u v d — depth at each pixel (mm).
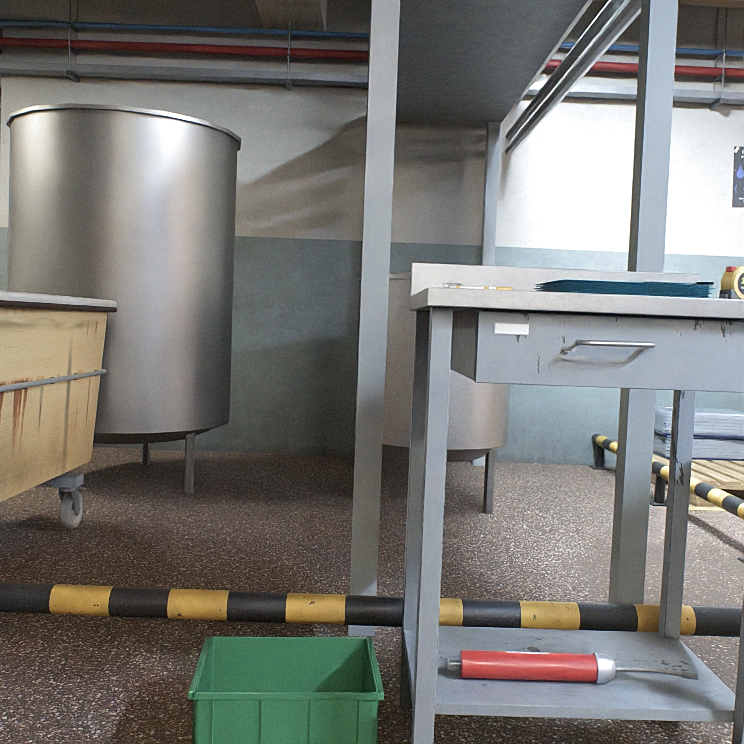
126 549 3186
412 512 1921
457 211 5537
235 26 5447
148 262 3920
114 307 3501
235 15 5443
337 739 1656
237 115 5483
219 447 5618
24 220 3974
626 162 5529
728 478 4498
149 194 3899
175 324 4024
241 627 2426
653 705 1588
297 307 5565
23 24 5329
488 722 1895
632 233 2387
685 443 1918
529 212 5542
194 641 2306
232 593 2061
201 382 4173
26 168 3952
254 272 5548
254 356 5583
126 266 3885
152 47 5317
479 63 4157
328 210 5528
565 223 5549
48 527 3463
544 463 5648
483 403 3878
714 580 3070
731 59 5494
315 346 5583
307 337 5578
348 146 5503
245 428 5612
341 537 3495
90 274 3861
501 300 1454
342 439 5623
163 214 3940
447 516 3959
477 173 5523
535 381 1489
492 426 3933
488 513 4046
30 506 3823
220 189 4206
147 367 3953
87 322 3273
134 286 3904
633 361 1488
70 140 3823
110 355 3887
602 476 5227
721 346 1488
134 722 1829
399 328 3837
